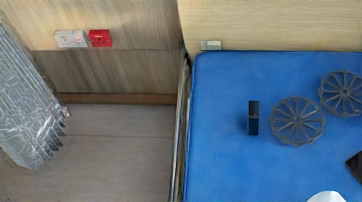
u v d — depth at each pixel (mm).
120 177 2372
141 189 2330
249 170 1541
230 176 1540
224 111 1654
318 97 1642
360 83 1648
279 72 1705
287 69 1707
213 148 1593
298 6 1651
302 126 1575
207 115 1655
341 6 1627
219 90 1699
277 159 1548
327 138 1567
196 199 1520
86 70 2330
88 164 2423
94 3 1915
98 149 2458
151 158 2404
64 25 2046
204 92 1702
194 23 1777
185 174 1566
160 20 1977
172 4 1889
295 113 1623
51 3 1929
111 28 2044
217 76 1728
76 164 2429
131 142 2458
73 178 2393
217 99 1681
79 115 2565
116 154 2434
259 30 1779
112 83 2412
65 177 2400
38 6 1949
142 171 2375
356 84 1648
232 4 1674
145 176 2361
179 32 2034
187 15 1742
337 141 1558
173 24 1993
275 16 1706
